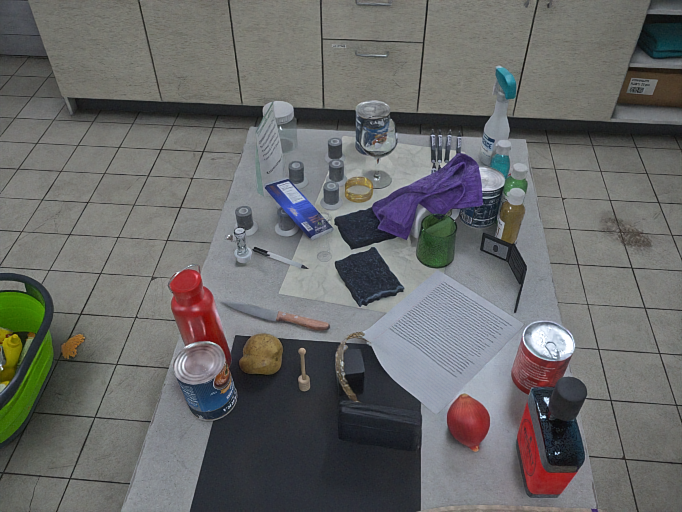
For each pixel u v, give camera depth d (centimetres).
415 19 273.9
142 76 305.5
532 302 130.6
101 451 194.8
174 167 295.4
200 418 111.5
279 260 139.1
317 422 111.0
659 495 184.2
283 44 287.5
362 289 131.1
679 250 255.2
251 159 165.6
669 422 200.8
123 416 203.3
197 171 293.1
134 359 218.9
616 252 254.6
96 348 222.3
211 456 106.6
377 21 276.1
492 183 140.6
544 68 284.4
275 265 138.5
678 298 237.3
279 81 300.8
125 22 286.8
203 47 292.0
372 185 154.0
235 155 301.7
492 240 137.4
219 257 140.3
